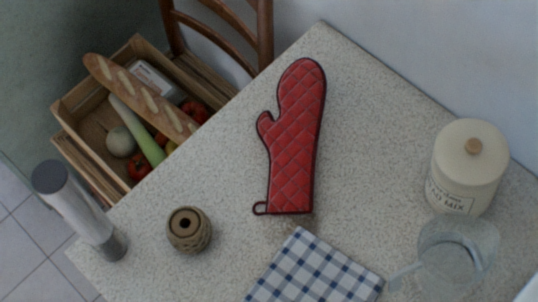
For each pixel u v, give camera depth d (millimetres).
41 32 1531
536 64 889
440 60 1060
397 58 1156
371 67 1195
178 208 1048
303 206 1054
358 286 1014
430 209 1071
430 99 1156
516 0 831
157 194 1130
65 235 2059
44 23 1521
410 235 1056
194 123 1468
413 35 1068
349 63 1203
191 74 1716
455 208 1014
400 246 1050
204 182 1131
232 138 1162
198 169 1143
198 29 1591
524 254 1023
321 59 1213
